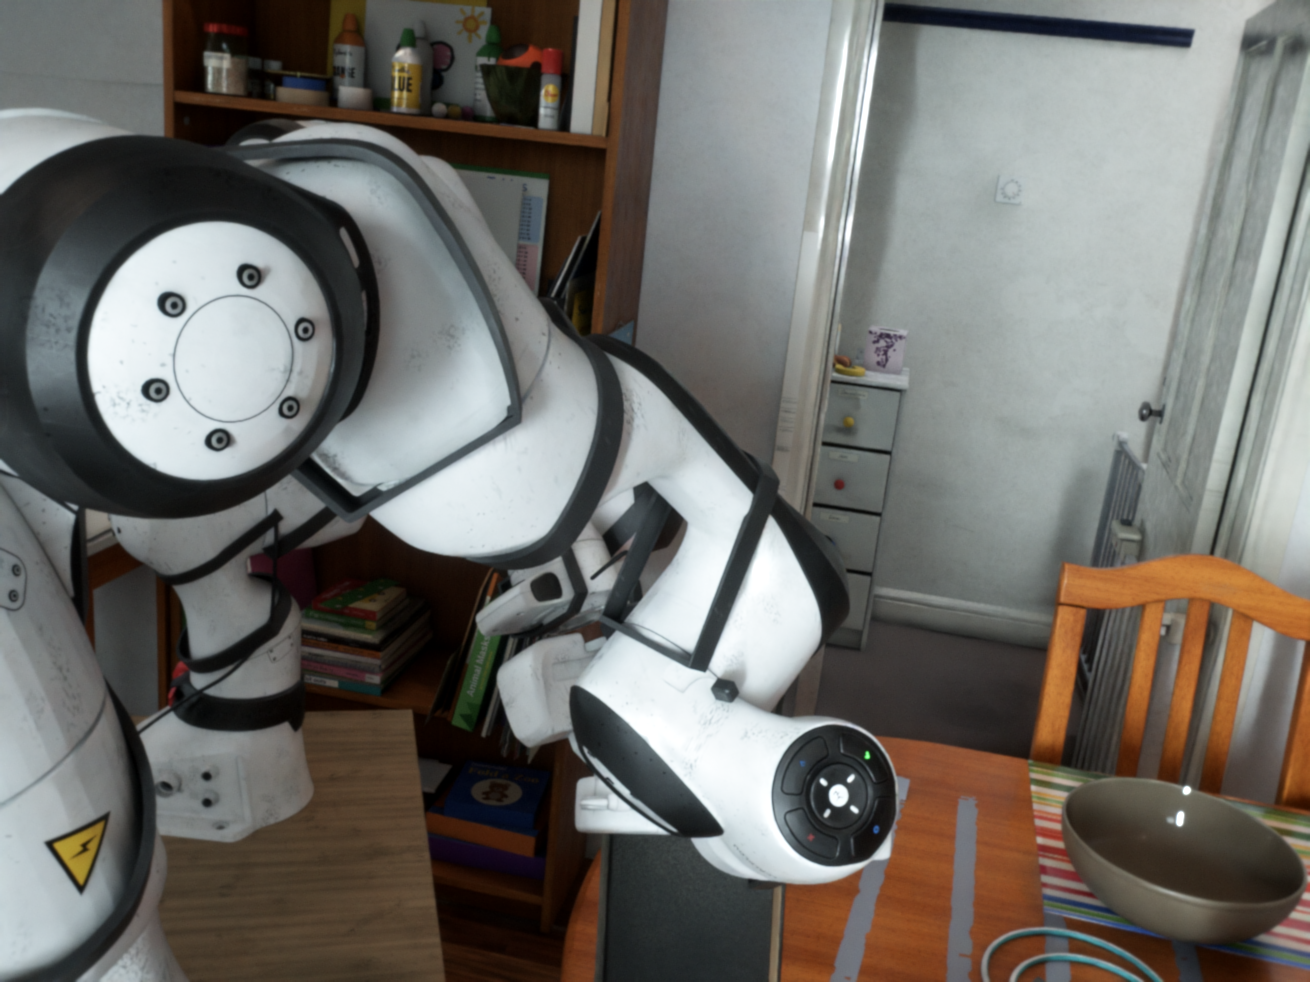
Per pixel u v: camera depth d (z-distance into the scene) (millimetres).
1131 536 2728
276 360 319
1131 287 3704
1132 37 3516
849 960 1187
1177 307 3693
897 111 3708
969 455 3934
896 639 3977
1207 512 2327
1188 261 3653
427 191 416
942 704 3533
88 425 297
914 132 3713
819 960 1182
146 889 409
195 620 1209
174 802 1246
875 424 3639
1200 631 1694
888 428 3634
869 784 603
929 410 3922
